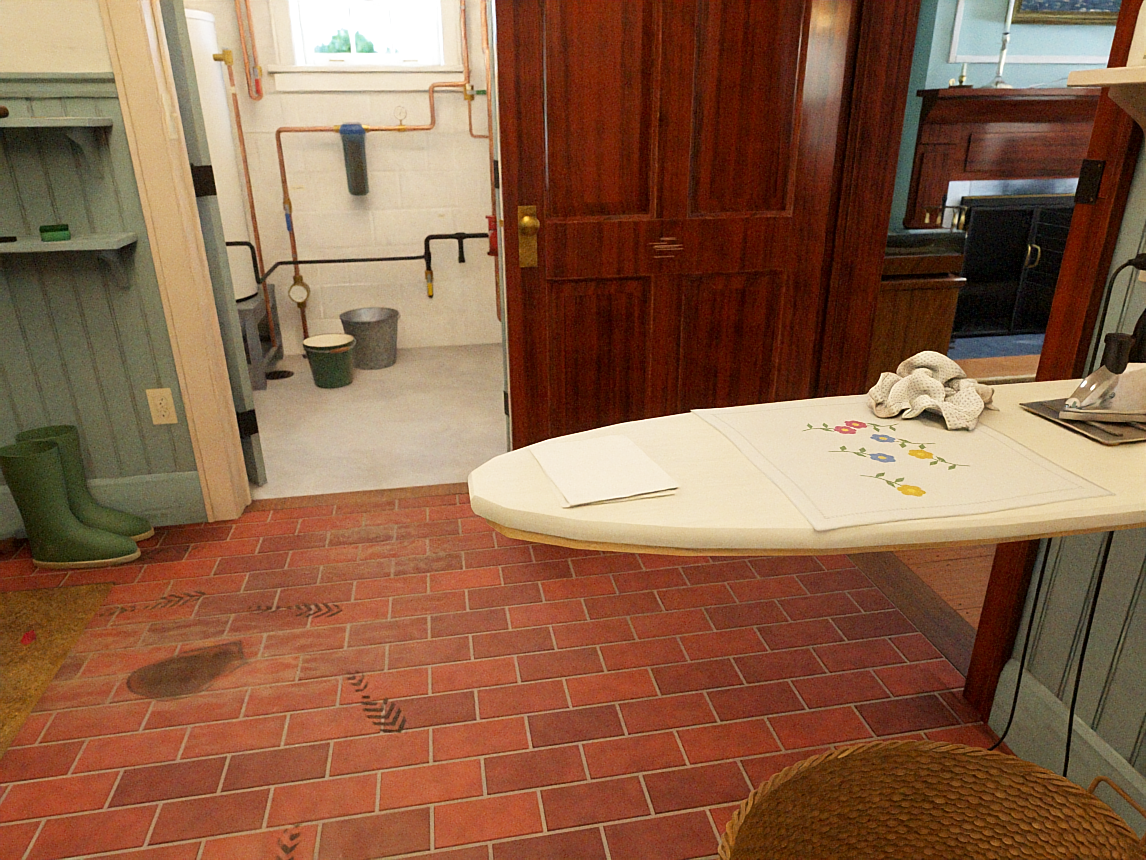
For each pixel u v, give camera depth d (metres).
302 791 1.513
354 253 4.157
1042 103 3.961
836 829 1.278
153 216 2.164
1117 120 1.245
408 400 3.587
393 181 4.058
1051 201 4.253
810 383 2.431
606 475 0.764
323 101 3.861
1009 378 3.784
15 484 2.148
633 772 1.551
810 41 2.005
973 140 4.060
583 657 1.879
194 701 1.748
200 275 2.313
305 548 2.366
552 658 1.877
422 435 3.193
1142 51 1.083
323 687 1.788
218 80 3.426
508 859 1.371
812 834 1.259
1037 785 1.210
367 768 1.565
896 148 2.204
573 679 1.806
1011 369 3.942
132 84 2.038
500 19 1.873
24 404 2.306
